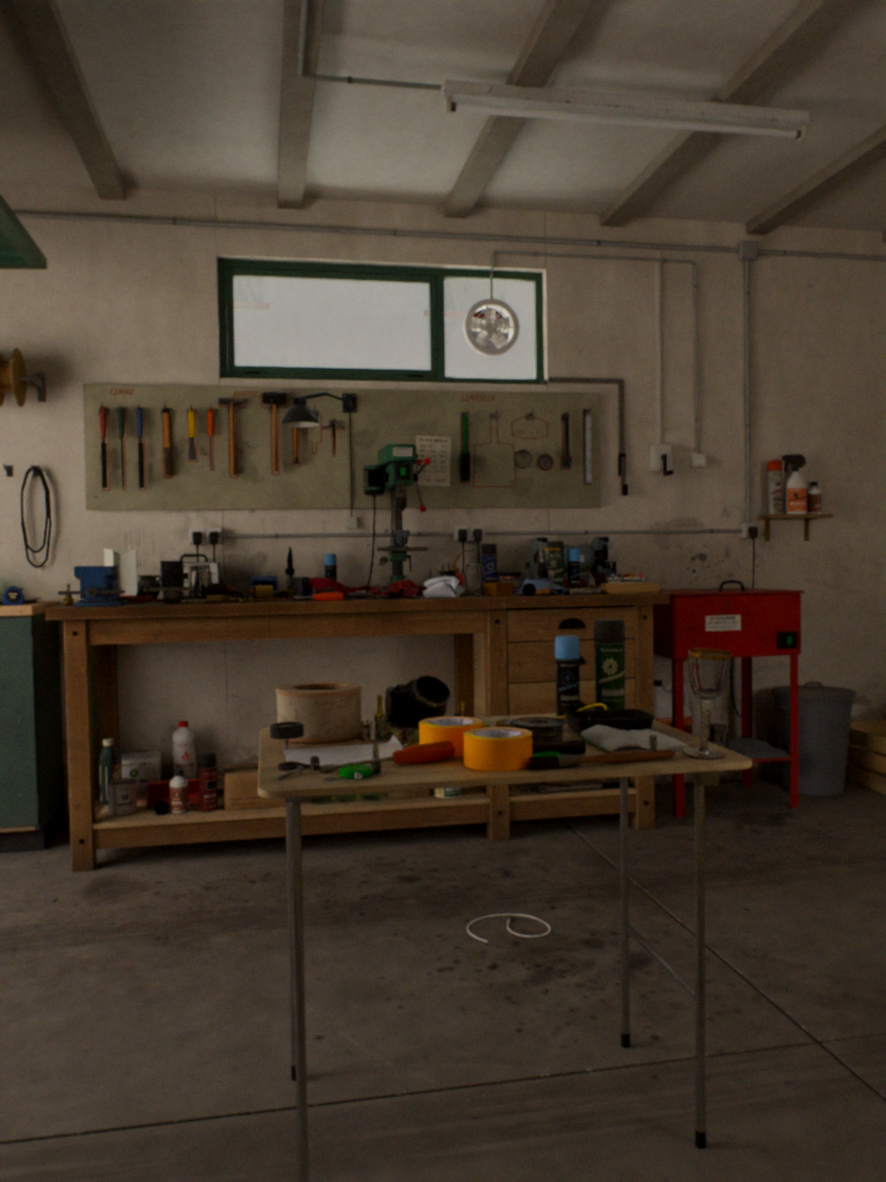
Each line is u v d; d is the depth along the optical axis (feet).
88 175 11.820
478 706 12.786
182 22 8.509
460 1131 5.528
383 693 13.111
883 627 14.572
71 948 8.273
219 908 9.191
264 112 10.249
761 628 12.261
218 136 10.807
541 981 7.488
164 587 10.513
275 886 9.796
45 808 11.267
